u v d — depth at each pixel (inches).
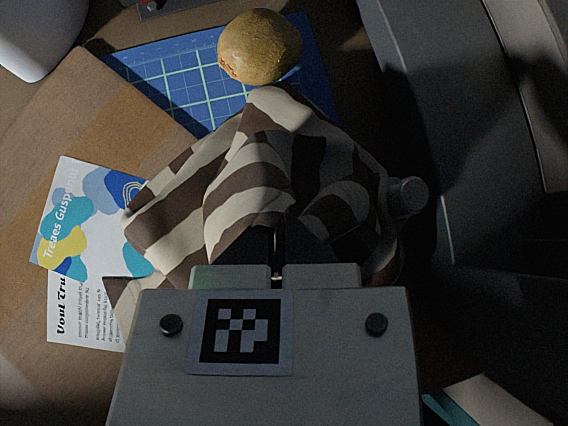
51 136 12.89
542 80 6.60
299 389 3.77
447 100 8.41
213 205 8.61
